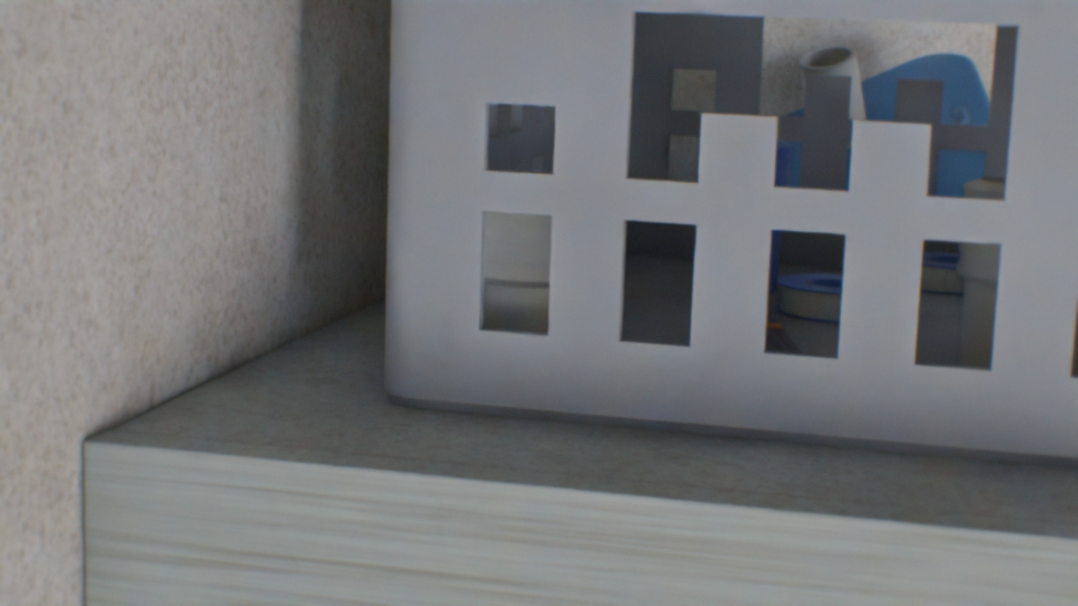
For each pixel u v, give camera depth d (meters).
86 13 0.544
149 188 0.596
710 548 0.515
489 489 0.528
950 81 1.235
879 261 0.569
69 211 0.543
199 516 0.552
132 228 0.586
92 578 0.565
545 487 0.524
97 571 0.564
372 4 0.807
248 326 0.690
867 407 0.578
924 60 1.278
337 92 0.770
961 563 0.498
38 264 0.527
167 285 0.615
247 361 0.692
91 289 0.561
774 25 1.416
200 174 0.636
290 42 0.711
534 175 0.592
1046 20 0.545
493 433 0.586
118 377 0.584
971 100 1.200
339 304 0.792
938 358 0.720
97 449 0.557
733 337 0.585
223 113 0.652
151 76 0.591
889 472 0.554
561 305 0.597
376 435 0.577
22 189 0.514
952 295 0.883
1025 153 0.553
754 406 0.587
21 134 0.512
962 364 0.703
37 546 0.539
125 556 0.561
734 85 0.964
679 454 0.567
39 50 0.518
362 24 0.795
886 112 1.214
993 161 0.938
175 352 0.626
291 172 0.723
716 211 0.579
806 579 0.510
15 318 0.516
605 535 0.522
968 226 0.561
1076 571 0.491
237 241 0.673
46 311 0.534
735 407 0.588
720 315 0.585
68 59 0.535
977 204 0.559
